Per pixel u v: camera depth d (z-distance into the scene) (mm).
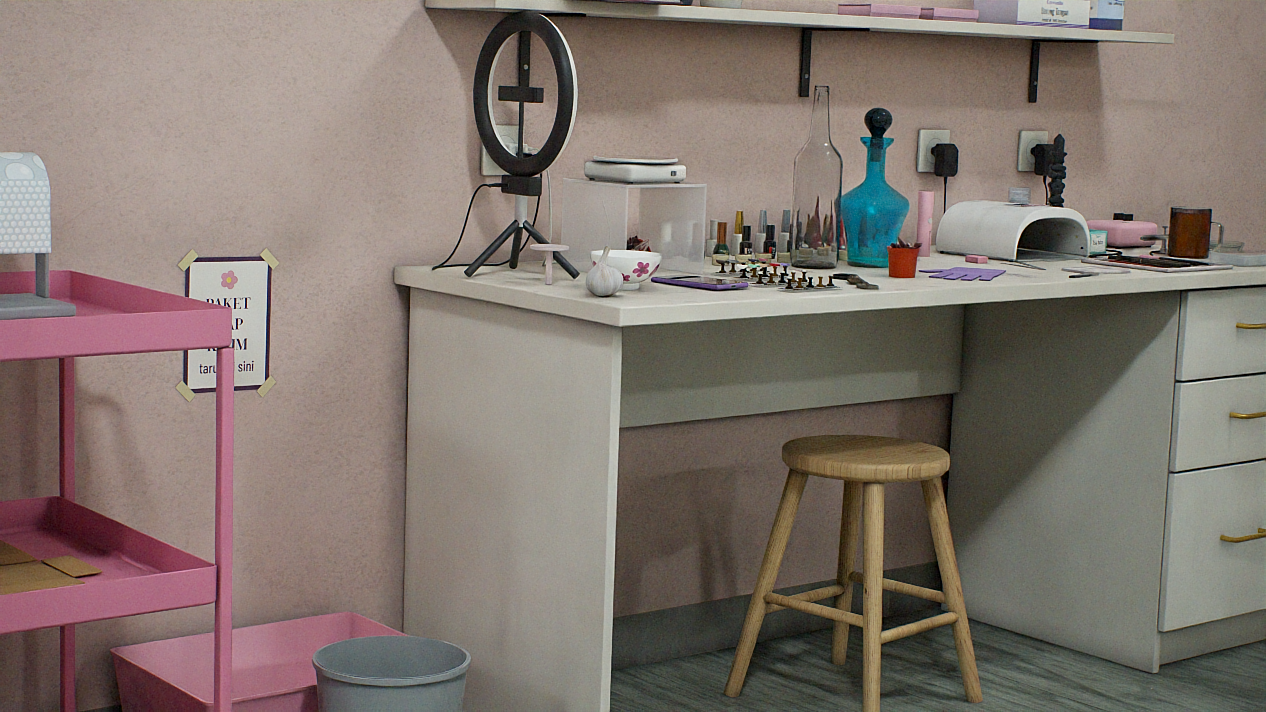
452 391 3344
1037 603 4140
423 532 3436
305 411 3354
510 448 3227
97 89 3064
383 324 3426
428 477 3414
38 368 3063
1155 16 4566
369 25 3336
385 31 3356
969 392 4247
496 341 3240
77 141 3055
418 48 3399
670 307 3018
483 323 3264
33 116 3009
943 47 4164
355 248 3374
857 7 3837
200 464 3249
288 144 3273
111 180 3096
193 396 3224
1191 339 3841
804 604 3611
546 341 3137
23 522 3023
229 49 3189
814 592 3798
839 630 3890
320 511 3396
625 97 3679
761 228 3854
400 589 3514
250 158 3235
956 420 4280
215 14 3166
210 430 3252
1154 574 3913
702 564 3937
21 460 3065
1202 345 3865
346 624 3412
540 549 3181
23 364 3047
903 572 4290
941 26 3866
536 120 3565
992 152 4294
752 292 3217
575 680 3131
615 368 3021
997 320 4178
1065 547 4076
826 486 4117
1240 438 3978
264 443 3315
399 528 3497
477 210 3513
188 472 3238
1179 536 3896
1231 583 4021
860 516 4189
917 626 3598
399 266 3430
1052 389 4078
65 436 3030
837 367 4037
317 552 3403
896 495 4247
